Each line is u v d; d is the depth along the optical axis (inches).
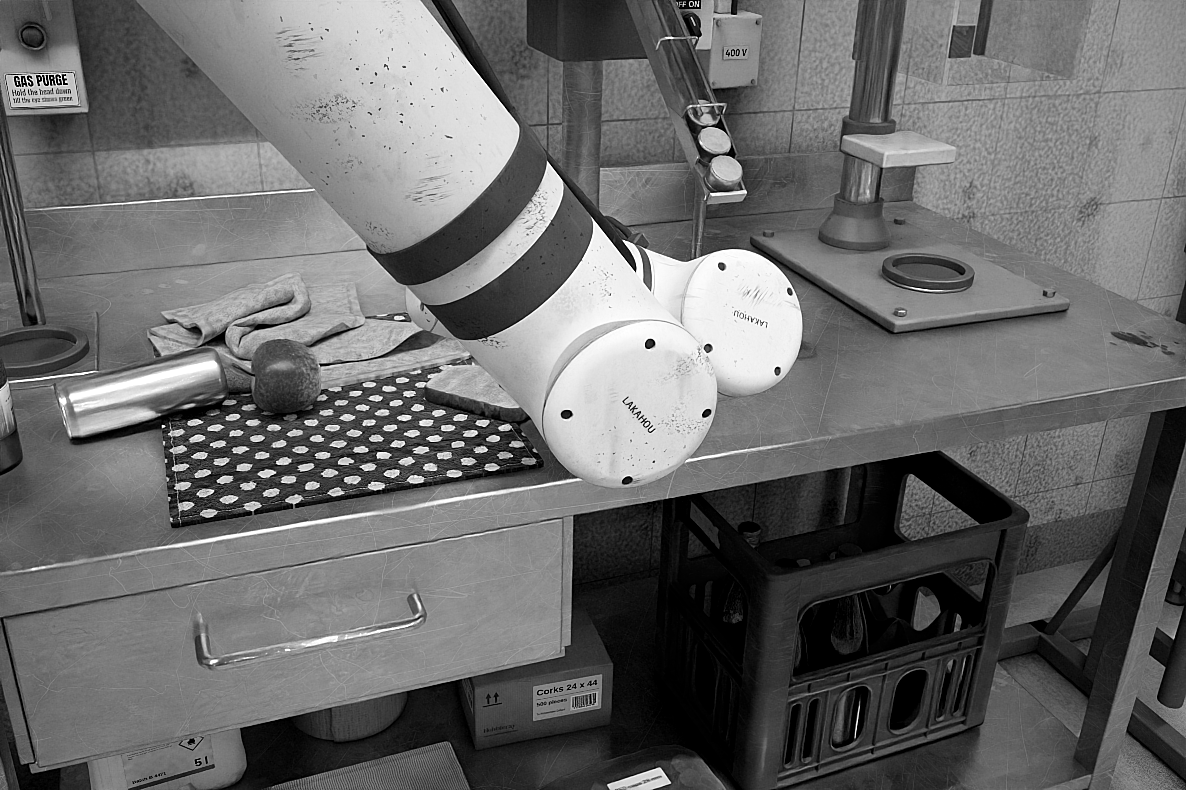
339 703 41.54
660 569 65.46
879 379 48.51
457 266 21.92
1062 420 47.93
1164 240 85.35
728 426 44.18
